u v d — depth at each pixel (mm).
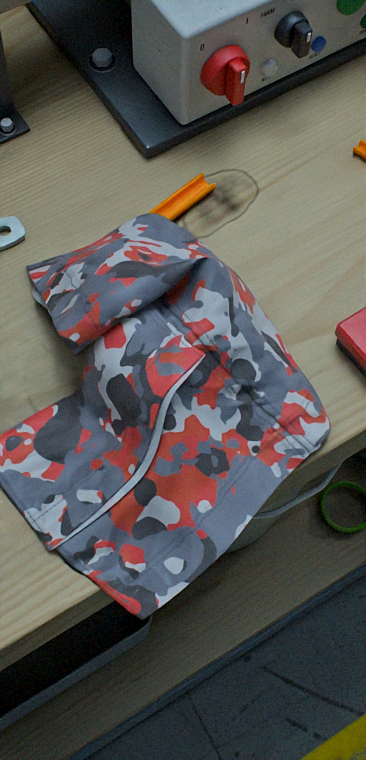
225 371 586
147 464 569
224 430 592
